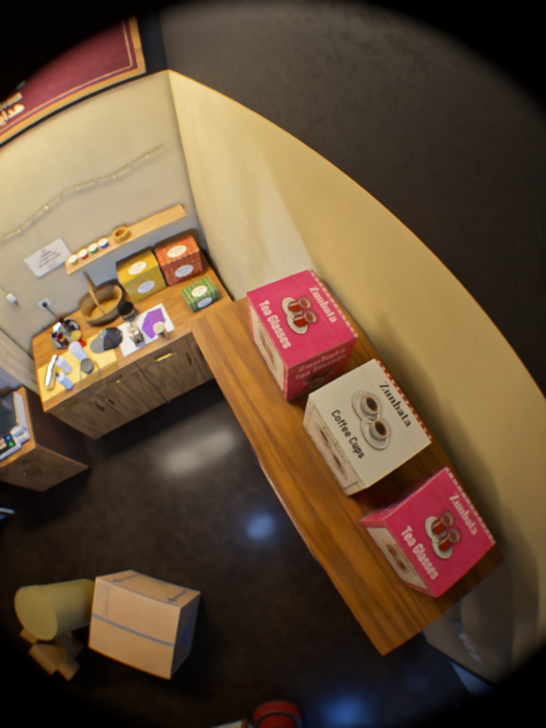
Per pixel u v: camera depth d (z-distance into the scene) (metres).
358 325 0.965
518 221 0.348
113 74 1.043
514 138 0.271
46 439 2.072
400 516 0.543
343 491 0.745
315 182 0.774
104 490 2.609
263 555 2.413
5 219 1.369
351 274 0.862
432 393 0.767
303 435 0.802
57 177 1.396
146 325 2.199
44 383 1.963
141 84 1.194
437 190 0.458
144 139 1.520
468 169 0.376
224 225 1.734
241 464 2.719
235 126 0.971
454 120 0.337
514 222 0.356
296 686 1.893
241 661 2.010
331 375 0.823
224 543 2.453
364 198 0.645
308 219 0.912
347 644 2.061
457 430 0.725
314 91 0.550
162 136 1.563
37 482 2.294
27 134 1.052
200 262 2.275
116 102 1.216
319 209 0.831
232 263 1.979
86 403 2.210
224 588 2.296
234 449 2.770
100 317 2.120
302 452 0.785
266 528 2.504
